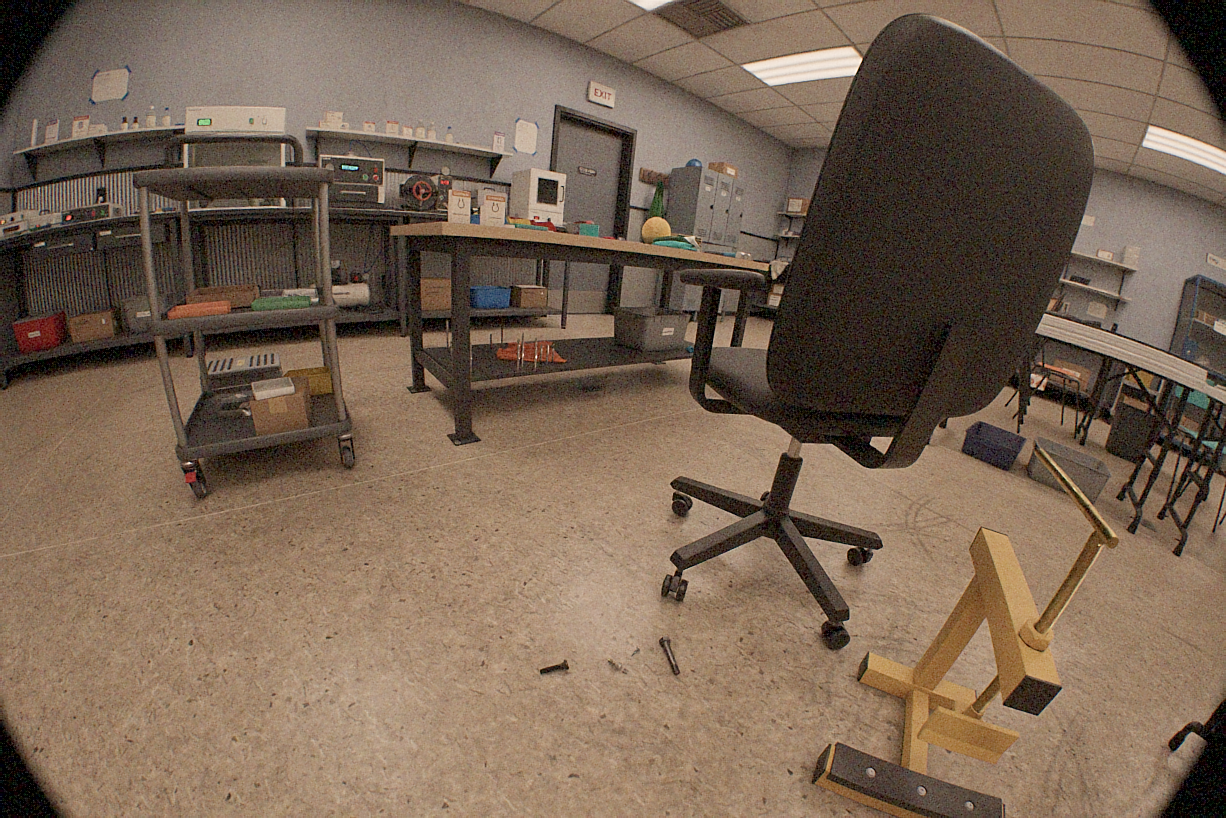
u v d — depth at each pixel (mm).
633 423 1859
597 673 716
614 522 1160
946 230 460
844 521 1262
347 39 2408
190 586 709
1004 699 356
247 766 436
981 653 759
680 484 1193
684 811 498
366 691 612
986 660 738
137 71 1581
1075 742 498
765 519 983
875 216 451
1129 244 2938
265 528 934
